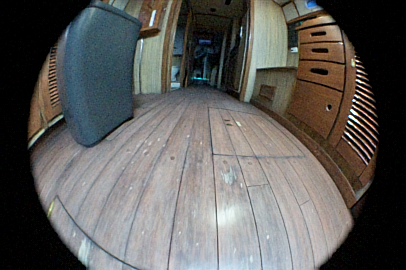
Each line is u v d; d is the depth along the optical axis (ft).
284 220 0.343
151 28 1.783
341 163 0.382
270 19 1.451
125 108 1.136
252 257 0.195
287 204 0.440
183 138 1.044
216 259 0.214
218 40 8.139
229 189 0.590
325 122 0.736
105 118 0.788
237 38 4.145
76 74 0.234
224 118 1.695
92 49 0.254
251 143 1.101
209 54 10.920
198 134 1.144
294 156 0.938
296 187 0.551
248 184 0.625
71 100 0.297
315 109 0.931
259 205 0.476
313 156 0.948
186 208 0.458
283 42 2.020
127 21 0.384
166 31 2.128
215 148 0.959
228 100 3.369
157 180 0.585
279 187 0.581
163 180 0.595
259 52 2.575
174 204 0.468
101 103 0.675
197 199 0.515
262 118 2.087
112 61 0.596
